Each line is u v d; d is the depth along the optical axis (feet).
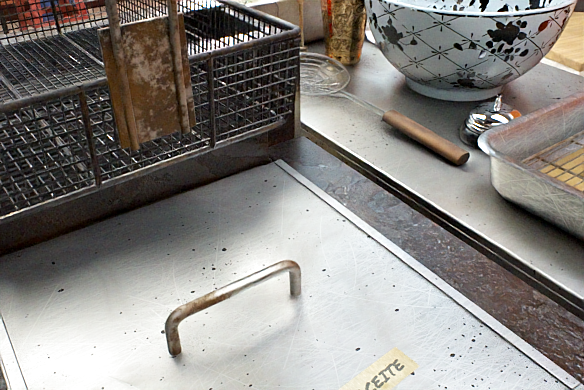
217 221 1.893
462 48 2.464
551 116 2.254
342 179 2.116
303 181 2.077
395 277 1.652
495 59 2.497
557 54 3.279
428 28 2.461
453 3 3.227
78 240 1.820
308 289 1.617
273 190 2.043
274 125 1.549
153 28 1.184
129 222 1.896
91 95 1.742
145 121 1.264
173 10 1.170
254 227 1.863
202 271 1.687
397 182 2.225
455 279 1.656
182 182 2.040
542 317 1.527
